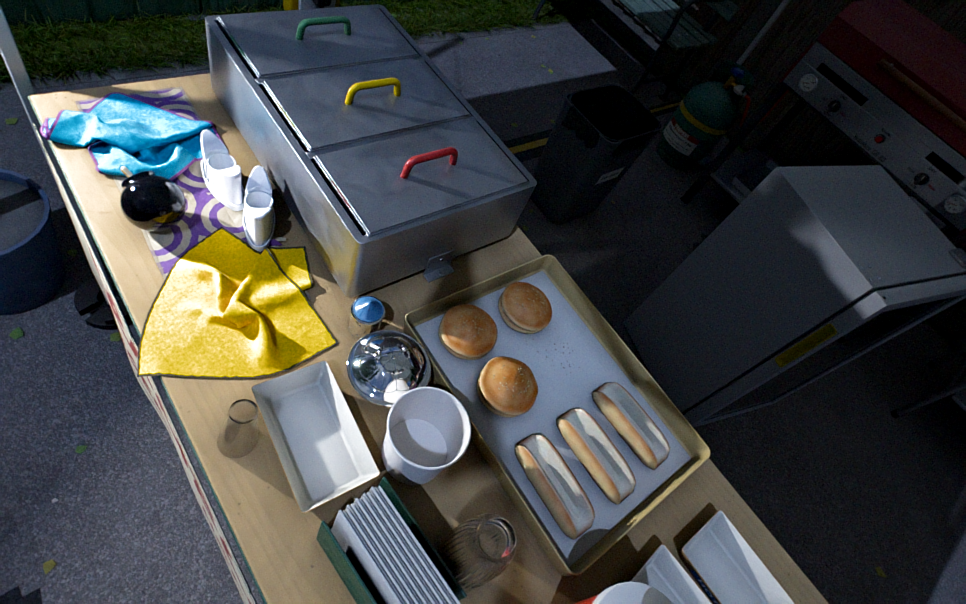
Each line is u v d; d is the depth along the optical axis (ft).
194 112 3.479
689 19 9.646
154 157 3.147
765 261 5.085
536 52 10.320
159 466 4.550
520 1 11.301
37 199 4.665
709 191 9.432
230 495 2.326
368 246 2.669
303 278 3.024
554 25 11.131
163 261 2.834
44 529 4.087
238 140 3.462
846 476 6.754
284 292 2.914
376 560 1.979
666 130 9.263
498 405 2.837
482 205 3.053
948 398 8.224
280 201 3.290
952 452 7.581
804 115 9.536
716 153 10.236
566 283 3.505
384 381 2.590
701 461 2.993
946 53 6.448
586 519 2.676
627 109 7.306
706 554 2.832
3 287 4.515
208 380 2.567
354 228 2.657
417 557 2.023
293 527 2.330
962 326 8.892
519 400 2.866
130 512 4.309
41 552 4.007
